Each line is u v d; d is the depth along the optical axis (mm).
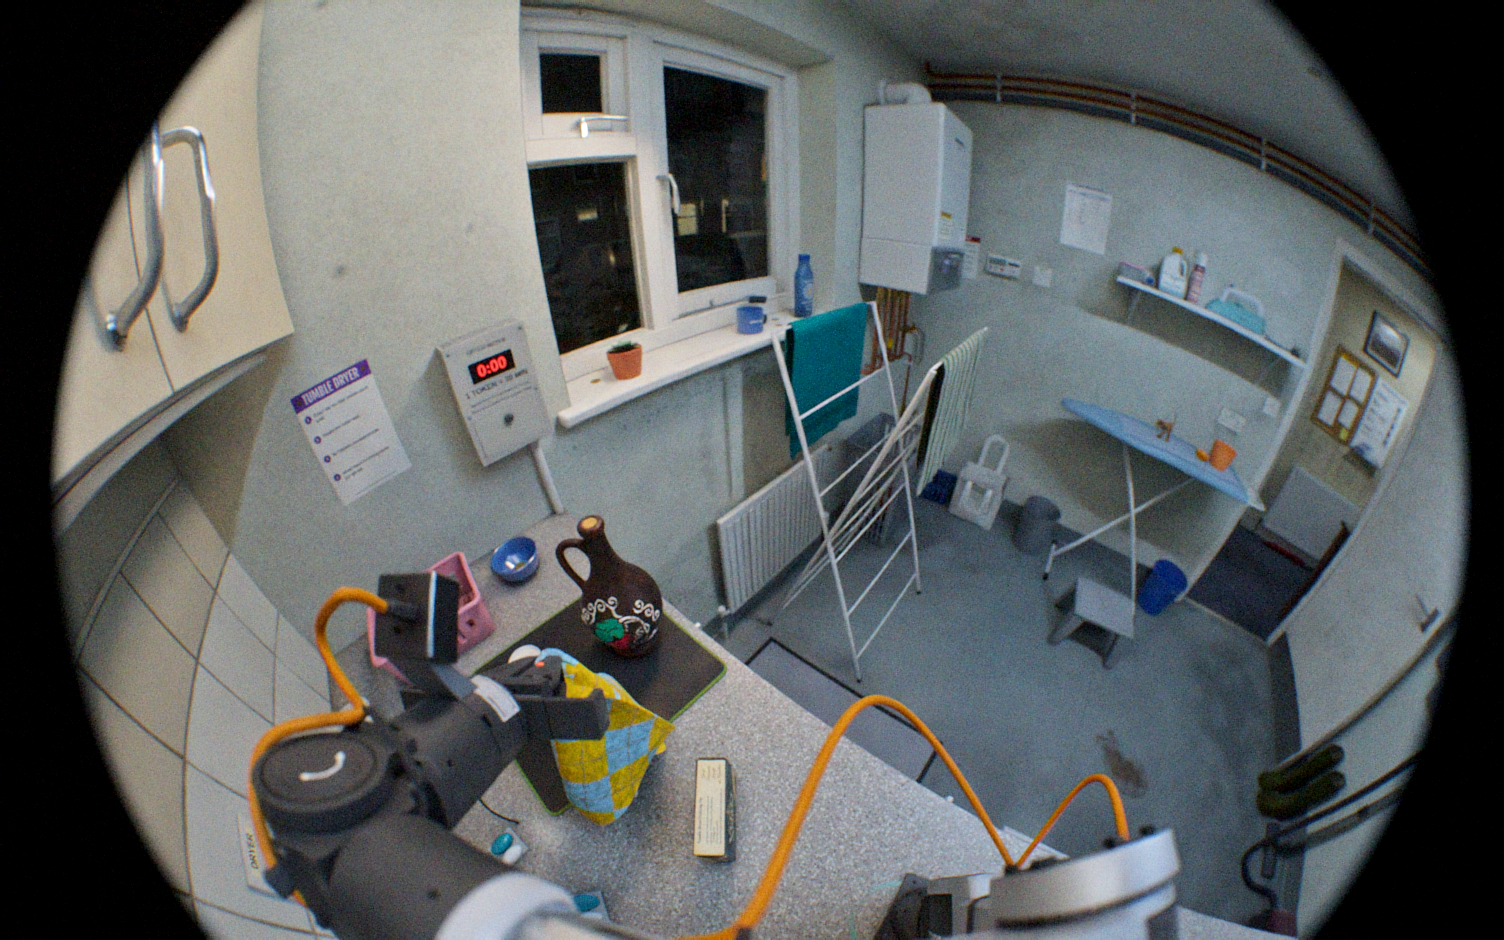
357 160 271
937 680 1394
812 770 141
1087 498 1731
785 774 427
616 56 563
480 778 132
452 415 590
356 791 64
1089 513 1752
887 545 2004
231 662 203
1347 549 587
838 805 391
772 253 1272
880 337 1288
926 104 864
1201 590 1494
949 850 326
